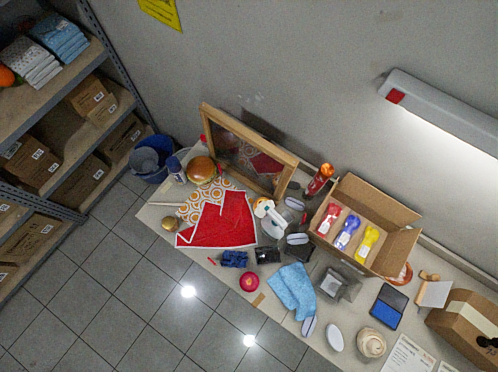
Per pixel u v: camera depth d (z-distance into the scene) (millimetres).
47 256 1912
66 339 1804
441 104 562
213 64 1003
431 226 1007
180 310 1869
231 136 963
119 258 1972
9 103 1269
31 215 1679
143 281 1925
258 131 1219
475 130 550
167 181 1207
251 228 1143
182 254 1987
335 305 1055
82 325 1831
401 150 787
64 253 1979
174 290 1909
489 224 816
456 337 926
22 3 1352
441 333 993
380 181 972
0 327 1823
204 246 1118
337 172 1099
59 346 1791
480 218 818
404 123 703
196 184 1178
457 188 775
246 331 1832
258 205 1122
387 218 1054
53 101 1300
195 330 1831
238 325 1843
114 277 1931
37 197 1541
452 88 559
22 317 1843
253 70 895
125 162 2102
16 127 1230
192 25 892
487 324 911
